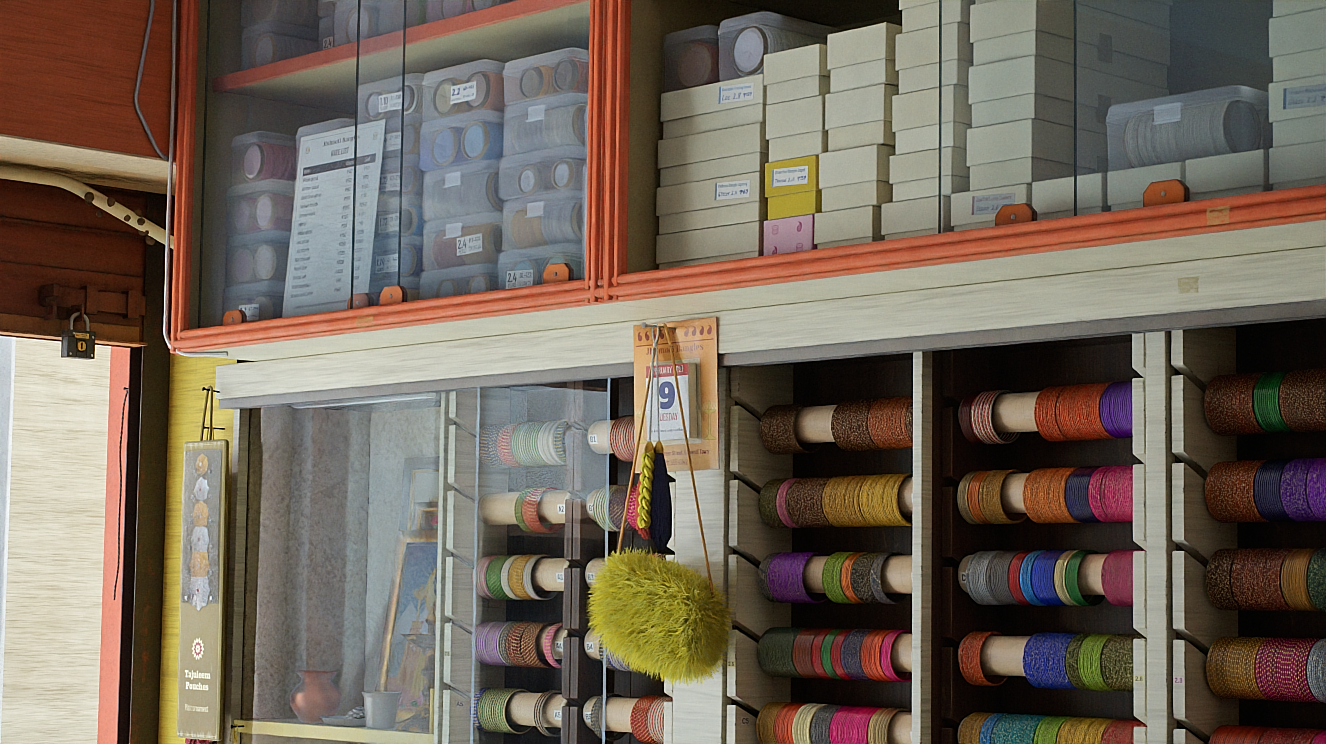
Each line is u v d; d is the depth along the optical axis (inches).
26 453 358.52
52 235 164.55
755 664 129.76
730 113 124.95
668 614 127.25
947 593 120.63
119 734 167.28
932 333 118.65
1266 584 107.65
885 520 124.47
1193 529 109.95
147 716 167.03
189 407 167.72
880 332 120.99
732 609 129.23
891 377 130.43
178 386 168.89
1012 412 118.92
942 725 120.45
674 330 131.53
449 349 145.20
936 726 120.14
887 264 112.53
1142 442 111.39
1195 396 110.64
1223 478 109.74
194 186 156.36
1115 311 110.96
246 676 162.08
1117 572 113.45
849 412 126.19
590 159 127.69
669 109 128.03
